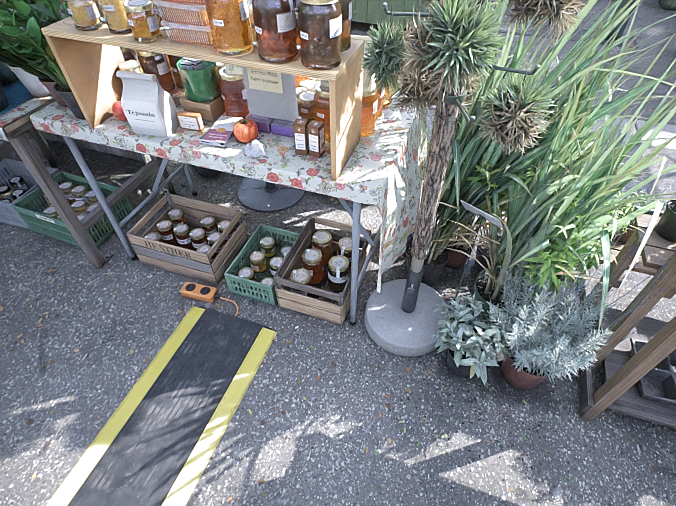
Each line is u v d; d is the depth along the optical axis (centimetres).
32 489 127.0
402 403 146.4
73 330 166.3
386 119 137.2
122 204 204.8
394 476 130.2
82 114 133.7
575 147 112.8
